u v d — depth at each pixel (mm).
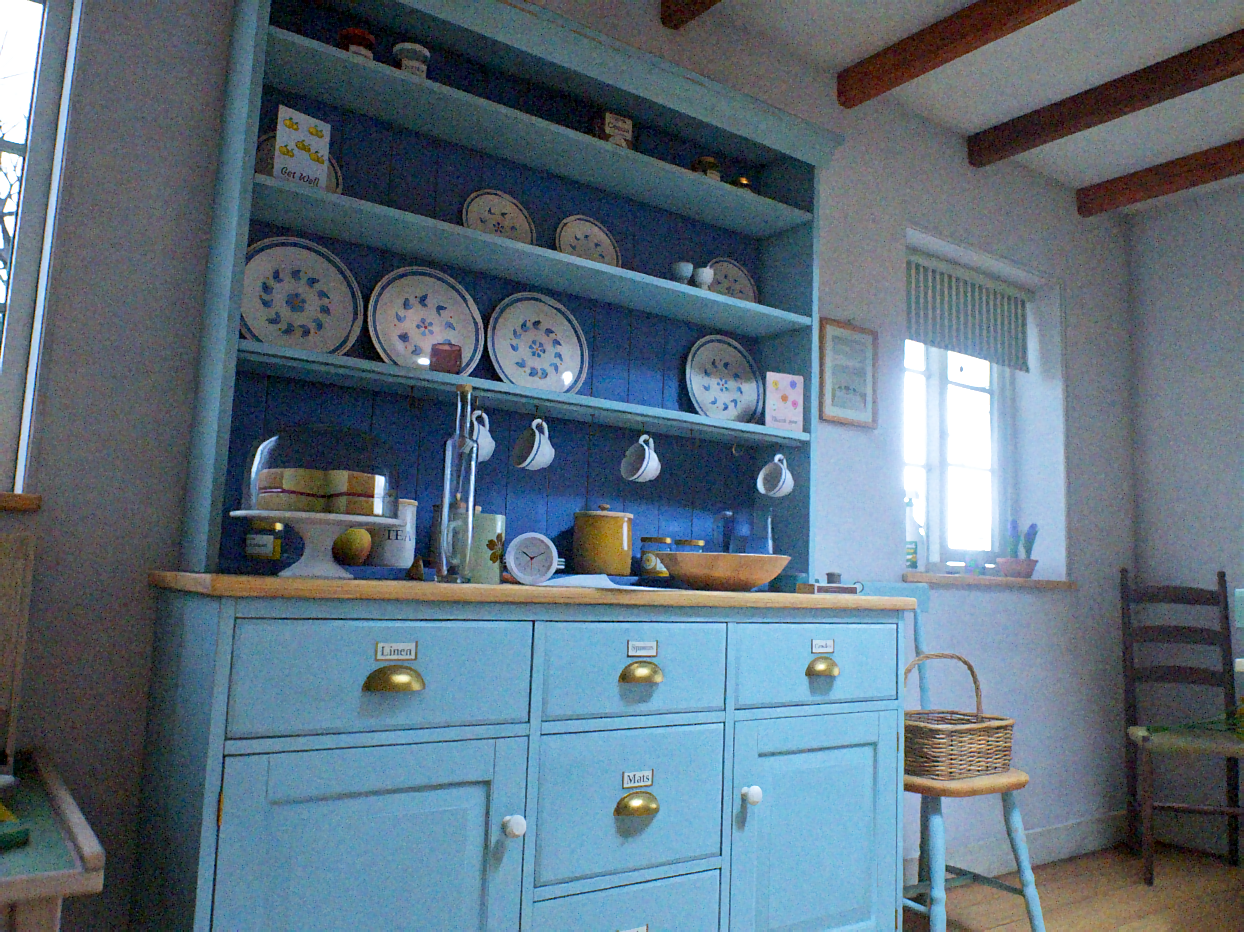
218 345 1680
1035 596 3349
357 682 1475
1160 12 2569
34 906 1041
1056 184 3651
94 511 1696
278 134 1754
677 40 2590
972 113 3168
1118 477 3741
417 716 1527
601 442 2324
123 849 1680
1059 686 3393
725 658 1911
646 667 1769
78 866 1057
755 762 1928
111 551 1707
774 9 2640
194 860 1343
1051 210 3614
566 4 2385
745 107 2358
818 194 2544
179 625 1568
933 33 2669
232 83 1825
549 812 1649
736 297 2588
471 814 1570
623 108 2403
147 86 1804
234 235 1670
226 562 1617
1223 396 3575
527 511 2191
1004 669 3211
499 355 2148
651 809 1739
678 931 1785
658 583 2137
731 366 2574
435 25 2065
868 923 2083
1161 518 3712
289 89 1936
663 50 2558
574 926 1659
